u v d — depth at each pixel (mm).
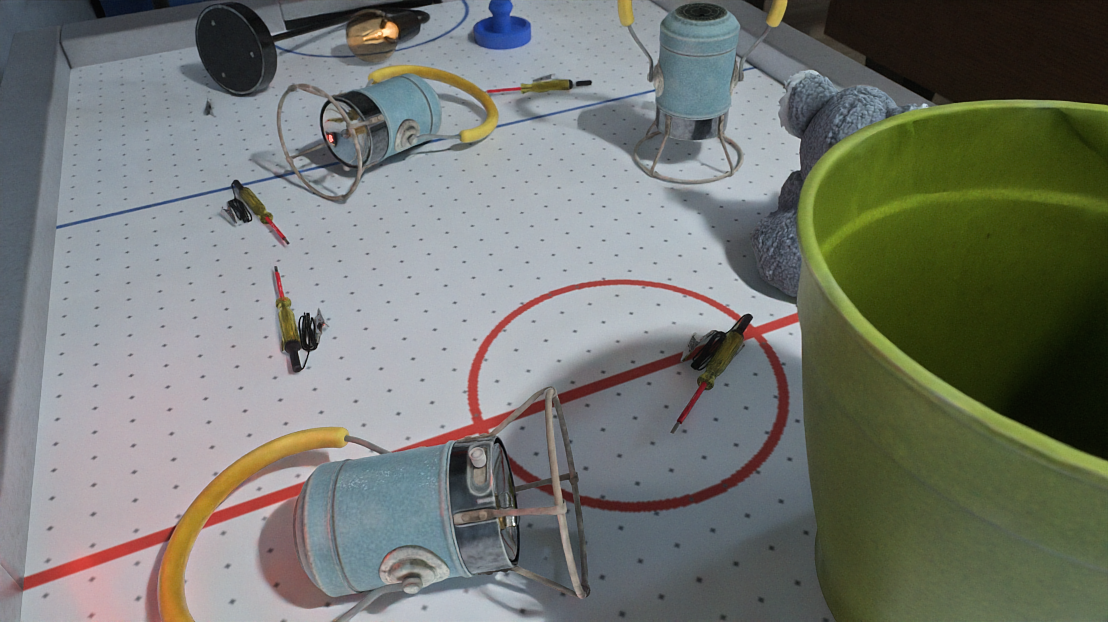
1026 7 1768
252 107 1130
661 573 549
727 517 582
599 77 1173
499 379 698
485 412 669
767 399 671
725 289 785
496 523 483
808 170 727
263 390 697
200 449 647
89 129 1092
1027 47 1793
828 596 513
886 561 392
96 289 815
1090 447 527
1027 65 1805
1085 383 520
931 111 457
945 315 536
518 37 1259
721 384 686
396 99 942
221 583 553
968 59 1945
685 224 874
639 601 534
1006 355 542
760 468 616
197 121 1101
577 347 727
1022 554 314
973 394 561
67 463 640
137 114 1124
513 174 967
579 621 524
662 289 788
